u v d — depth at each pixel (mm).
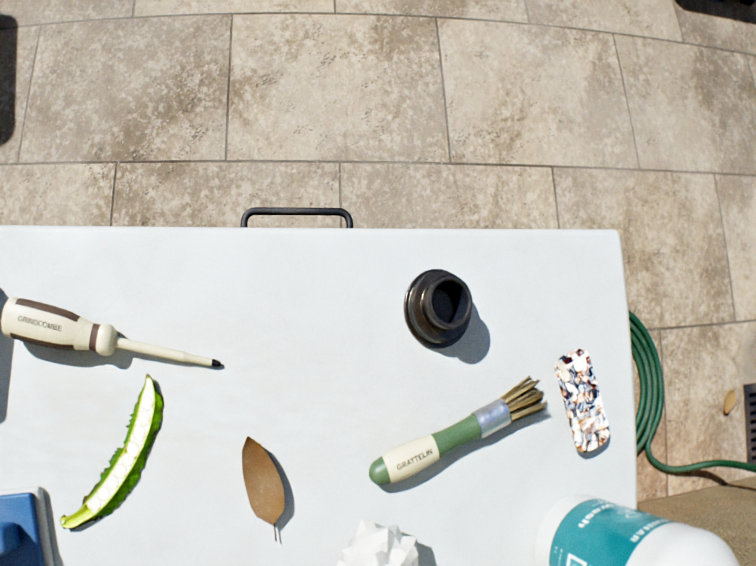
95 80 1443
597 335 460
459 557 420
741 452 1121
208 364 463
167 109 1412
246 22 1468
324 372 464
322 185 1346
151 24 1479
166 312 482
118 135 1399
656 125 1356
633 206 1302
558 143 1352
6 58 1476
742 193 1296
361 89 1406
